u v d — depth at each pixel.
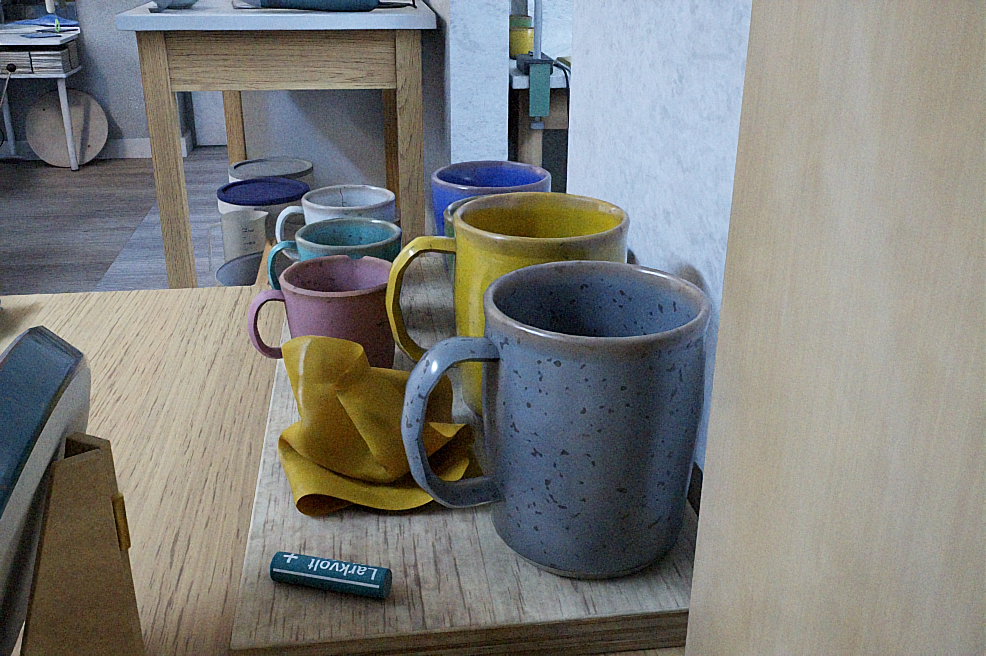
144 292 0.675
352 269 0.513
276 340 0.599
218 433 0.489
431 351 0.334
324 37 1.673
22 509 0.224
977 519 0.153
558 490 0.333
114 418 0.503
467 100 1.661
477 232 0.419
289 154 2.809
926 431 0.166
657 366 0.317
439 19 1.801
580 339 0.310
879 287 0.179
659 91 0.512
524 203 0.479
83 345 0.589
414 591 0.346
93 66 4.299
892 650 0.181
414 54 1.697
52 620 0.254
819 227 0.202
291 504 0.397
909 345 0.170
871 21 0.178
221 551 0.397
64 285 2.878
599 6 0.628
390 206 0.618
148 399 0.523
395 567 0.358
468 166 0.661
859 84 0.183
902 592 0.176
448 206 0.555
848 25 0.186
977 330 0.151
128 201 3.756
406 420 0.334
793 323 0.216
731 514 0.260
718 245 0.437
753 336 0.239
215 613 0.361
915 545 0.171
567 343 0.311
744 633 0.254
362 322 0.470
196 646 0.344
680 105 0.480
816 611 0.212
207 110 4.599
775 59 0.219
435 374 0.327
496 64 1.645
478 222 0.468
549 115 1.739
